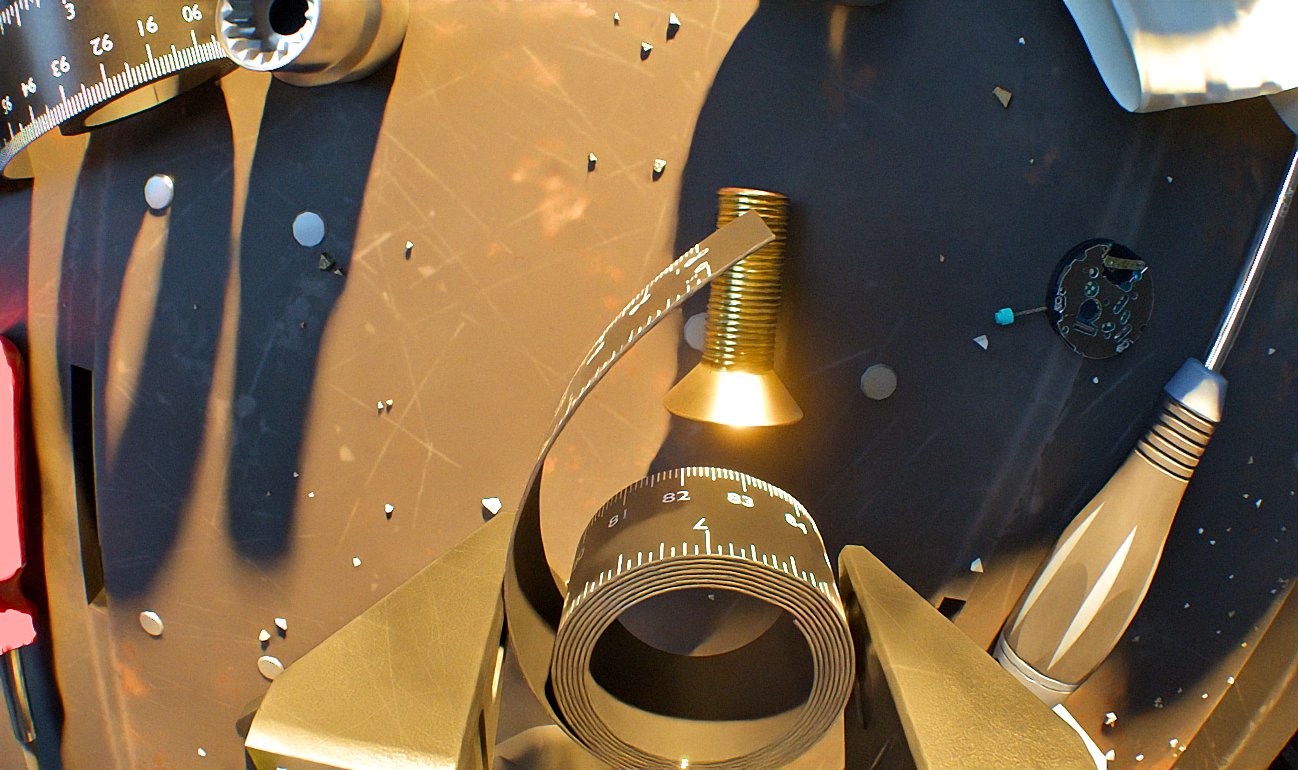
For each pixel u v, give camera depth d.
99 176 0.177
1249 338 0.199
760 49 0.173
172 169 0.178
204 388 0.199
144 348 0.195
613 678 0.137
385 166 0.181
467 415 0.203
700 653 0.232
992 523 0.218
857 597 0.130
